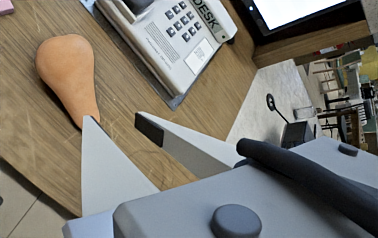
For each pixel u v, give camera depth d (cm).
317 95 385.5
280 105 68.7
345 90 683.7
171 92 36.3
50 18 24.8
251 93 56.5
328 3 33.6
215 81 46.7
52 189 22.9
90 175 6.2
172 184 35.2
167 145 11.3
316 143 6.1
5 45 20.8
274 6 39.0
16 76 21.5
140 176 6.6
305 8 36.4
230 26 42.0
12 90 21.1
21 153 21.1
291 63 83.3
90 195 5.3
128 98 31.9
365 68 545.9
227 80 49.8
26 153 21.5
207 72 45.3
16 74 21.6
